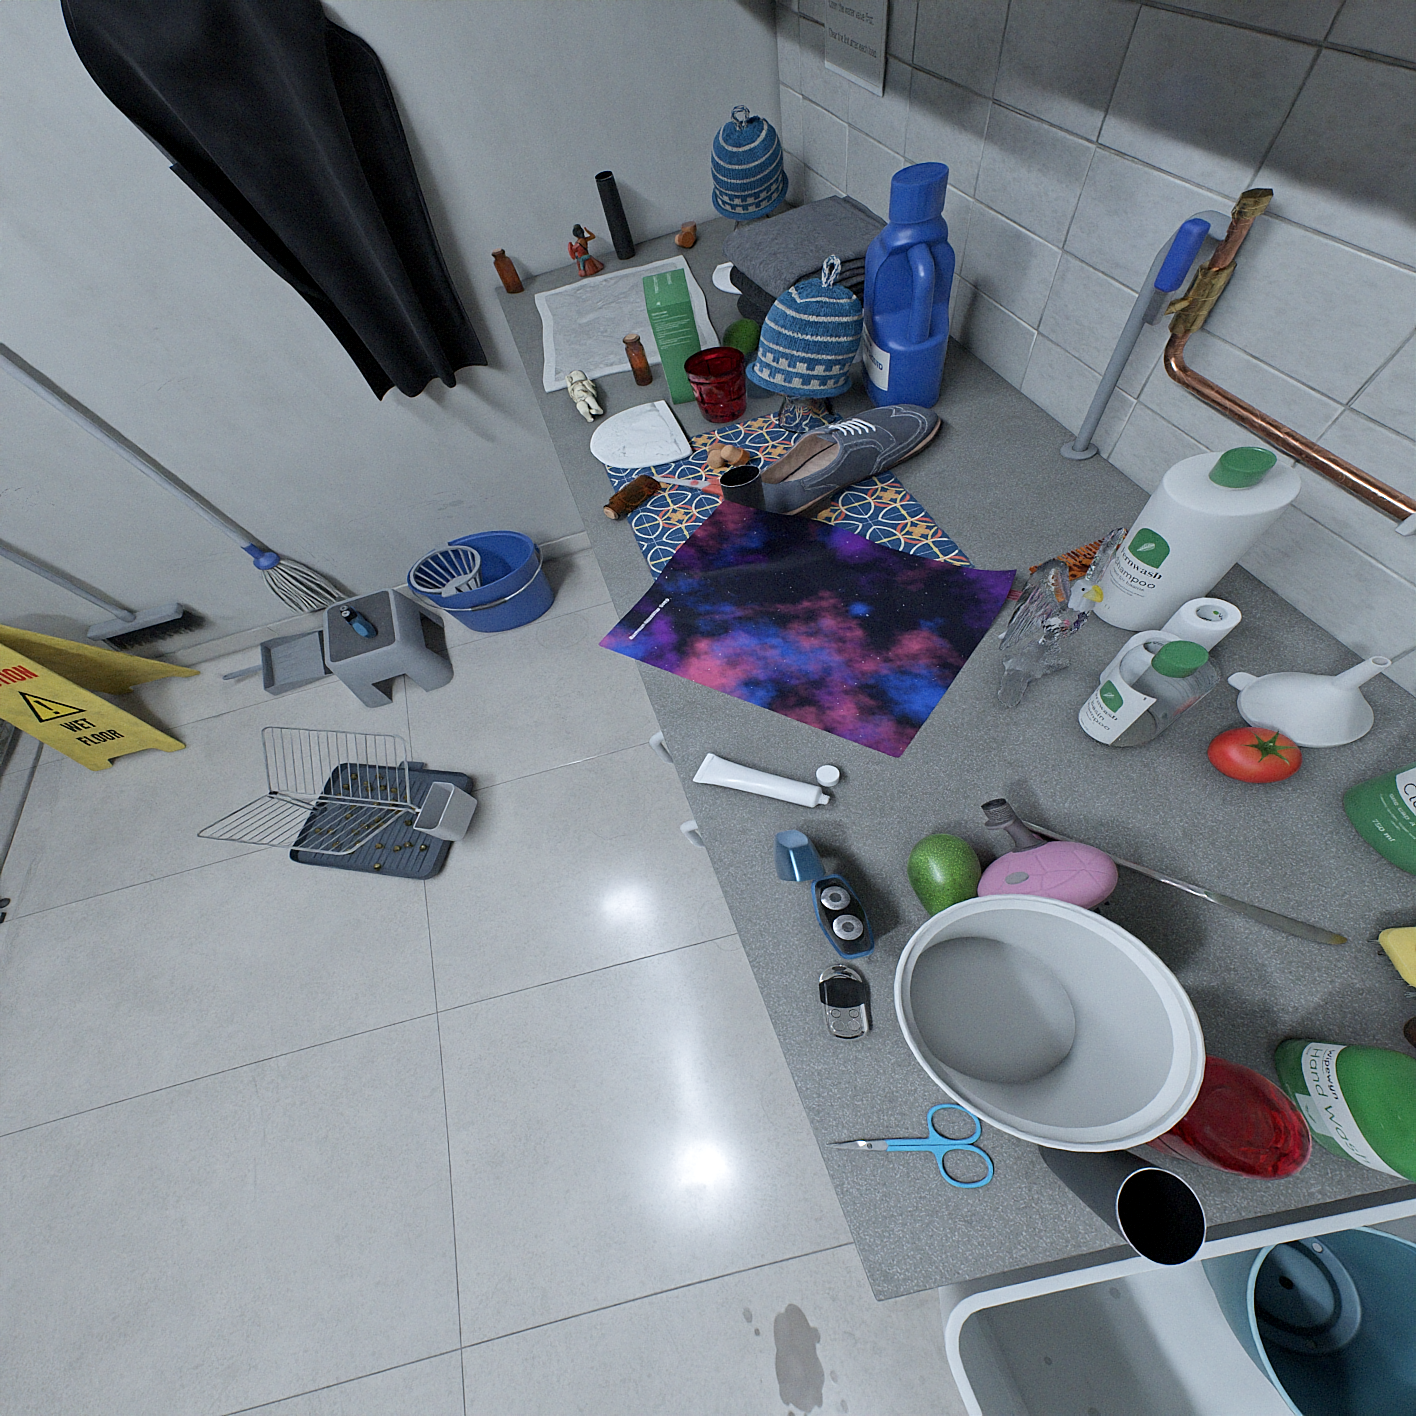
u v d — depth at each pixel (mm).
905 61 897
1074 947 446
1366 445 552
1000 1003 515
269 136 1110
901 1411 1007
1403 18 437
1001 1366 647
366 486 1790
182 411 1507
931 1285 441
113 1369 1218
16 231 1188
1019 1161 465
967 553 775
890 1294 442
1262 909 519
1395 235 486
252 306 1356
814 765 662
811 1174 1170
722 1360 1069
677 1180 1201
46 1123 1480
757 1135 1215
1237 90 544
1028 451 849
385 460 1733
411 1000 1472
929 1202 462
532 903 1546
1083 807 589
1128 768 601
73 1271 1314
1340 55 477
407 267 1335
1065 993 511
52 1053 1566
